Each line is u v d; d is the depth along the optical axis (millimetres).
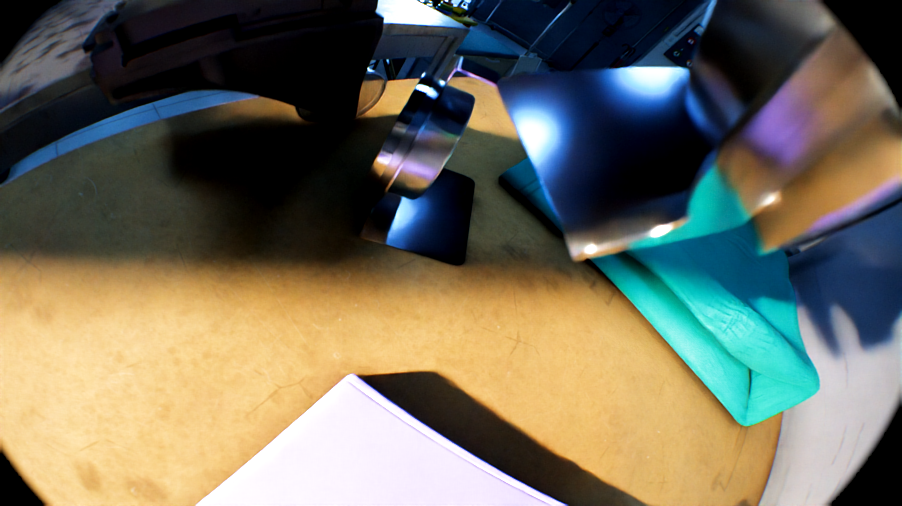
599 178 54
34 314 67
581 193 53
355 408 98
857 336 226
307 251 131
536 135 58
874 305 223
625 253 193
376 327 126
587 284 193
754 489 165
